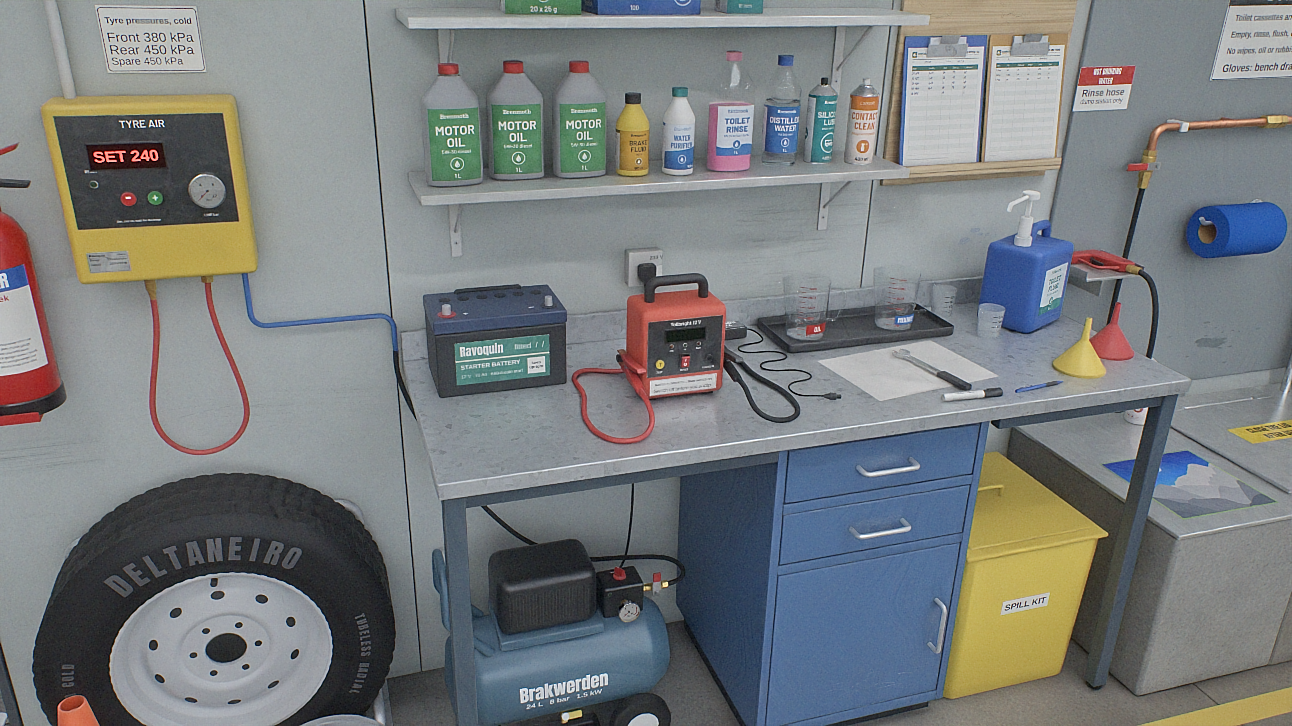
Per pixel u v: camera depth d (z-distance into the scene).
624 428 2.024
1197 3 2.627
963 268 2.736
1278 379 3.311
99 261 1.944
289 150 2.074
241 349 2.199
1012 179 2.675
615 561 2.743
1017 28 2.489
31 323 1.916
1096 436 2.928
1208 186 2.878
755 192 2.449
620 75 2.232
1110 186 2.767
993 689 2.670
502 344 2.127
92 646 2.052
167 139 1.900
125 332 2.110
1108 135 2.699
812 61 2.365
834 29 2.352
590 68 2.205
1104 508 2.683
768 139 2.267
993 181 2.658
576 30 2.165
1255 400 3.150
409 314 2.289
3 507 2.170
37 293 1.929
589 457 1.910
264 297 2.172
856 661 2.384
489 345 2.118
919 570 2.334
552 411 2.088
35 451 2.146
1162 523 2.502
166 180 1.926
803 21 2.089
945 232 2.672
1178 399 3.177
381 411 2.358
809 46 2.348
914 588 2.352
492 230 2.275
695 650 2.781
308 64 2.024
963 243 2.704
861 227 2.583
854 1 2.341
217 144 1.930
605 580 2.369
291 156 2.080
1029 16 2.487
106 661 2.092
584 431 2.008
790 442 2.021
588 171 2.146
